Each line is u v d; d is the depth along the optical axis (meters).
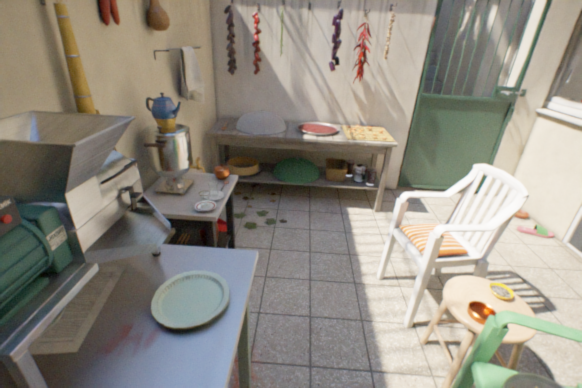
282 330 1.678
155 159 1.587
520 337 1.182
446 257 1.635
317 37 2.734
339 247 2.371
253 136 2.587
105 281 0.911
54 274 0.664
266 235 2.469
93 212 0.729
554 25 2.602
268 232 2.508
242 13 2.680
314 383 1.428
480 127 3.029
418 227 1.785
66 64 1.125
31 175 0.622
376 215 2.834
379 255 2.305
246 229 2.532
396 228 1.864
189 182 1.807
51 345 0.721
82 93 1.114
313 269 2.133
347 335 1.669
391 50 2.750
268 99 2.997
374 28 2.680
